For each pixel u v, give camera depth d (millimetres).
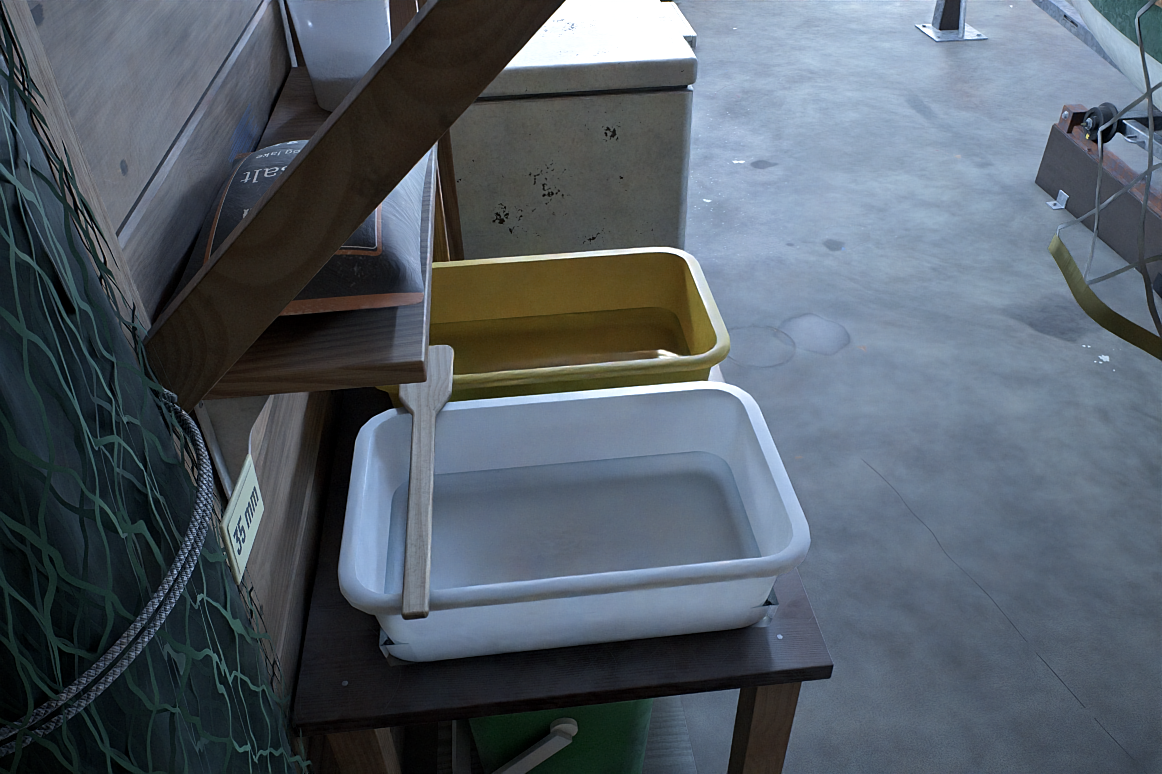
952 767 1441
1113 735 1479
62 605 282
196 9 725
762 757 949
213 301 444
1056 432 2073
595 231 1799
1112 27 2344
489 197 1728
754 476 909
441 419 951
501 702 809
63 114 402
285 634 831
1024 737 1479
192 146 689
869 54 4181
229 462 681
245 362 578
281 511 856
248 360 580
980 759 1450
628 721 1070
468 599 750
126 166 563
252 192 630
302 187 413
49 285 262
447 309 1213
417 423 916
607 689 816
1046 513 1873
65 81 491
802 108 3669
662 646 851
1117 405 2145
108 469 318
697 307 1126
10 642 257
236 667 423
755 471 906
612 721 1064
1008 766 1440
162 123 630
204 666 394
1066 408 2140
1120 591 1711
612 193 1752
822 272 2651
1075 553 1787
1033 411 2133
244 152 826
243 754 438
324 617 885
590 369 998
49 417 284
